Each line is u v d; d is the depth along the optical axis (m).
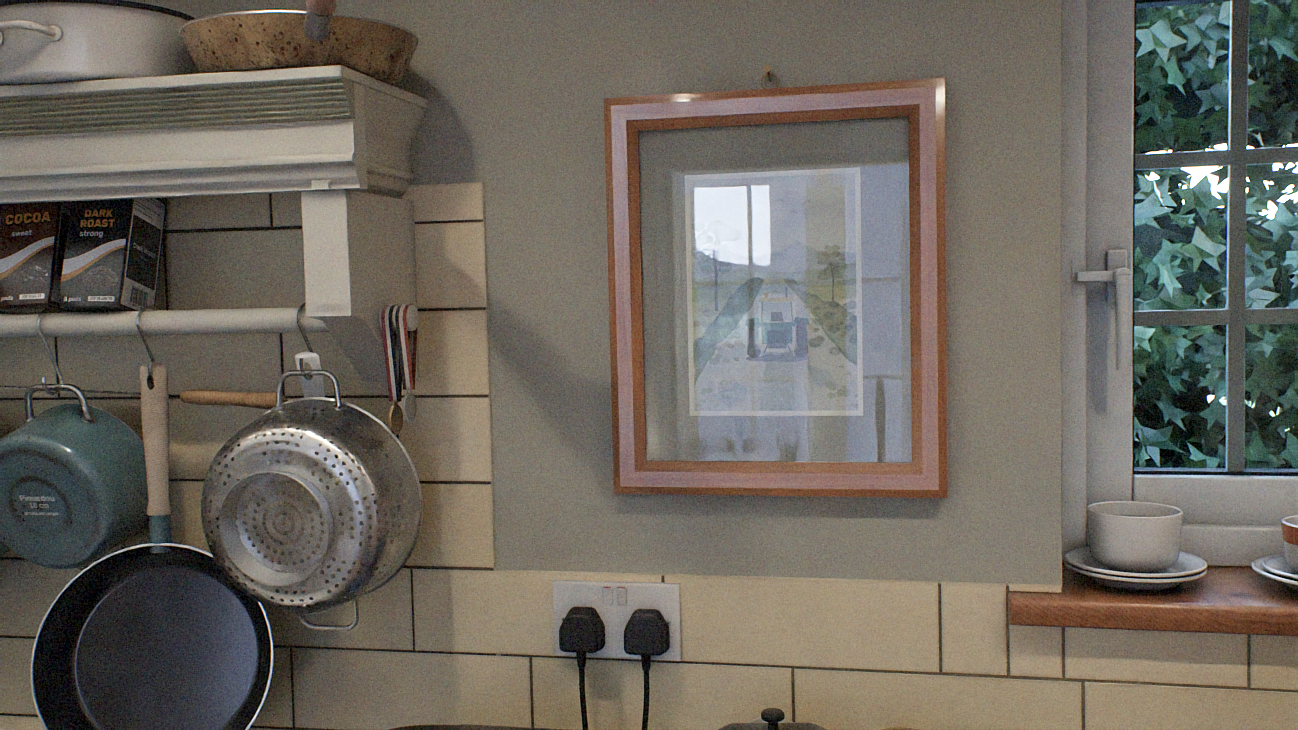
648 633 1.321
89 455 1.352
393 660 1.427
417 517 1.326
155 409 1.355
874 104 1.254
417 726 1.154
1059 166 1.241
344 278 1.223
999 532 1.277
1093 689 1.261
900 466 1.279
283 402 1.357
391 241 1.323
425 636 1.416
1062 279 1.382
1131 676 1.253
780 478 1.301
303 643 1.450
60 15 1.209
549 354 1.369
